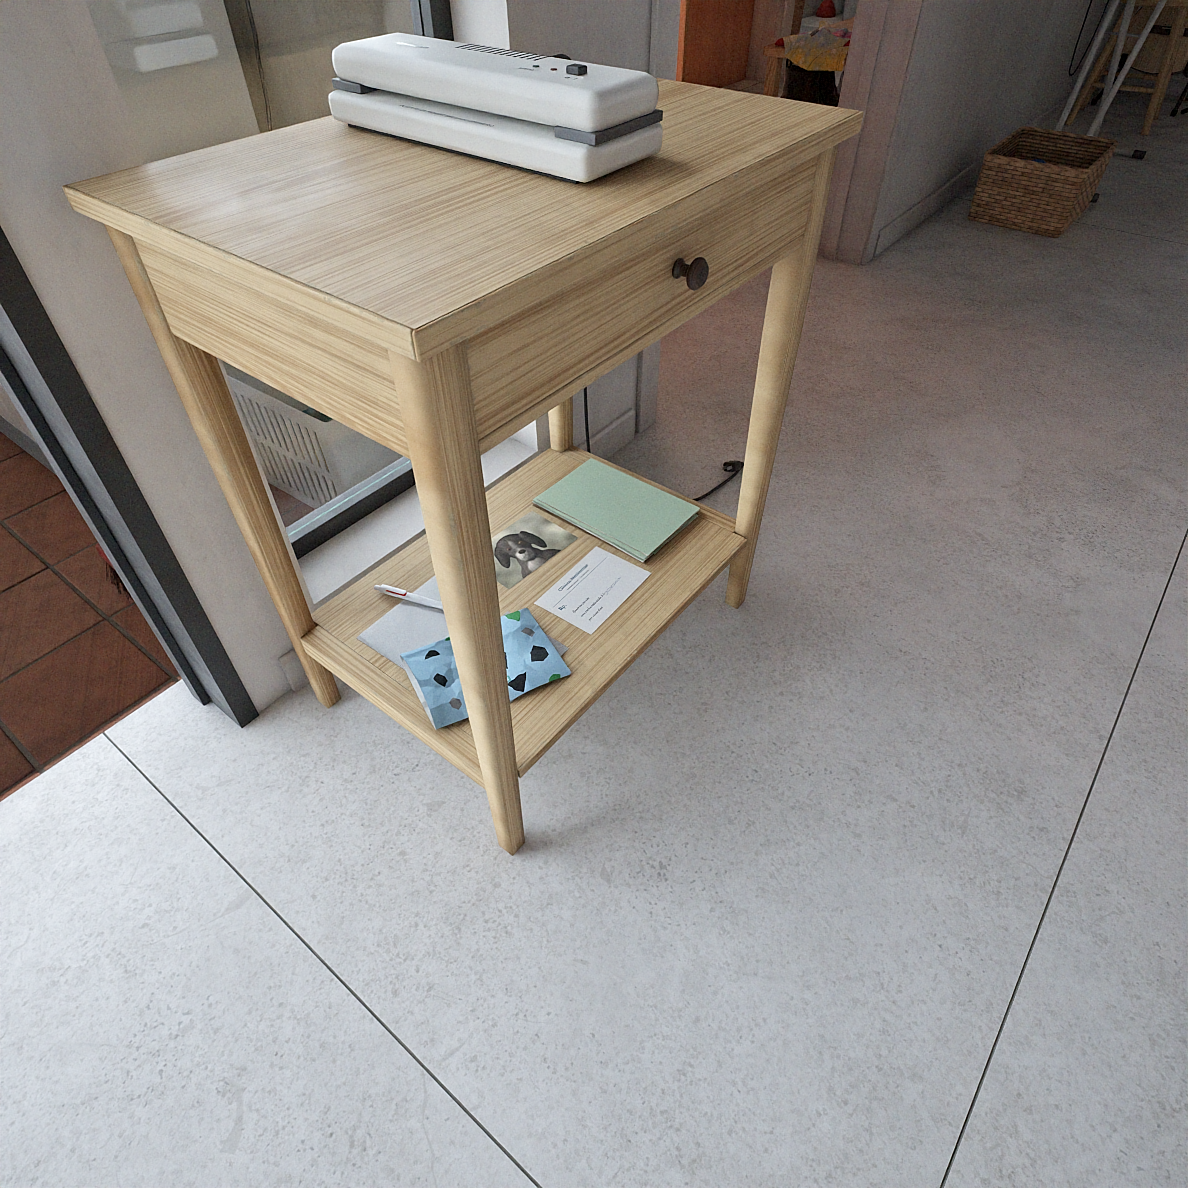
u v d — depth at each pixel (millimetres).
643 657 1208
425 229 564
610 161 628
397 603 1074
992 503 1474
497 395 557
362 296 483
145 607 999
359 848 984
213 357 761
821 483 1524
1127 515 1445
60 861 976
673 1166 747
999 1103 781
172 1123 776
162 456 849
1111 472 1541
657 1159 751
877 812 1014
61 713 1142
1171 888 937
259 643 1079
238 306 606
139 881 956
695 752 1082
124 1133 770
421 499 586
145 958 890
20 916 926
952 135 2439
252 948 897
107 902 938
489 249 536
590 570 1117
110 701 1157
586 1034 830
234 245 546
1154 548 1378
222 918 922
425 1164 750
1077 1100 782
